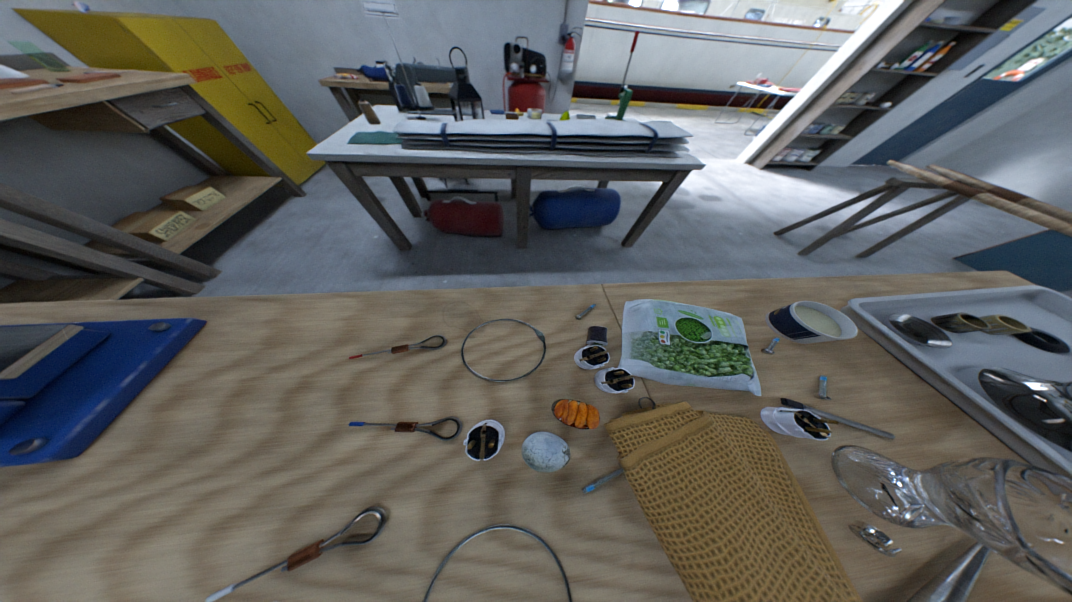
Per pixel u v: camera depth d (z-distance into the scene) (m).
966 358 0.330
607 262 1.686
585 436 0.241
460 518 0.195
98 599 0.159
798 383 0.294
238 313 0.312
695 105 5.825
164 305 0.313
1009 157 3.055
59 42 1.205
